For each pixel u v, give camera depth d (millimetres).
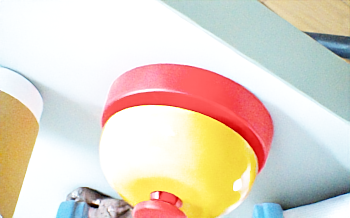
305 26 1293
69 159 397
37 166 415
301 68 300
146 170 289
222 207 301
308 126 312
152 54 298
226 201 298
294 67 298
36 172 422
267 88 297
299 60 301
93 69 318
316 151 327
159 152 283
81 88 333
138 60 304
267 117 308
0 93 320
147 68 302
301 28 1300
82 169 403
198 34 279
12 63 331
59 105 351
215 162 285
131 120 291
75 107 349
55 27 299
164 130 283
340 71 315
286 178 354
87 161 393
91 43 302
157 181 292
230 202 300
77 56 313
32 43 313
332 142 318
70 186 426
